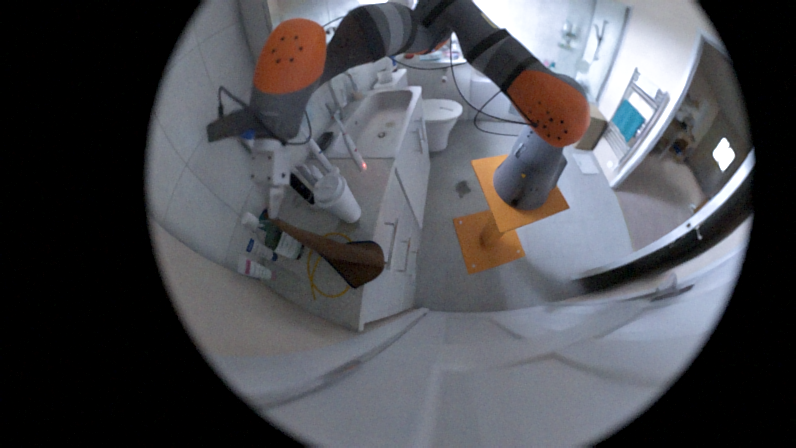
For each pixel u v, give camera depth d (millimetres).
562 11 1233
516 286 1024
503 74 341
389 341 272
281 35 108
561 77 292
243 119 85
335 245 281
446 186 1534
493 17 1525
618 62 1061
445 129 1507
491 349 262
